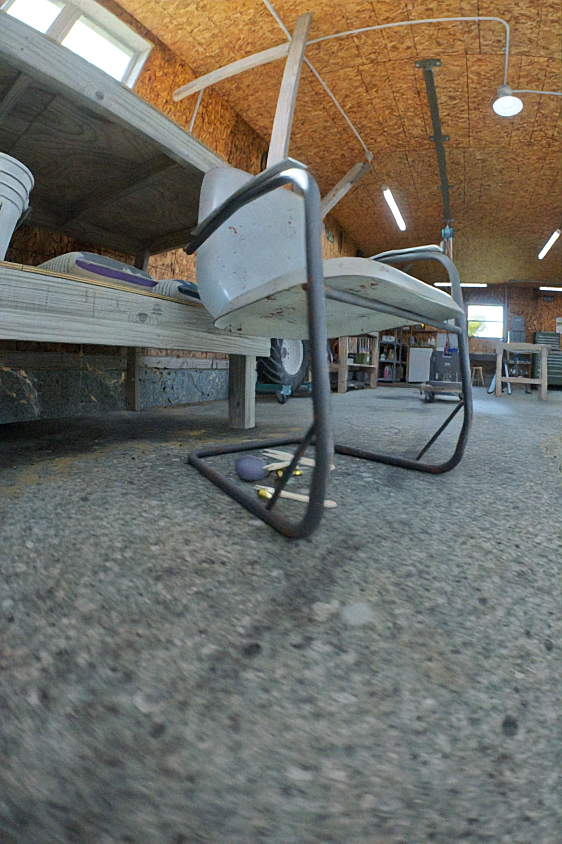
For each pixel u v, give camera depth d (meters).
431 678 0.223
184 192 1.153
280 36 1.483
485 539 0.491
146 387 1.758
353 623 0.302
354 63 1.782
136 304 0.754
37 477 0.534
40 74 0.307
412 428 1.566
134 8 0.940
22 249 0.994
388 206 4.259
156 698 0.166
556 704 0.169
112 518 0.454
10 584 0.219
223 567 0.384
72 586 0.265
